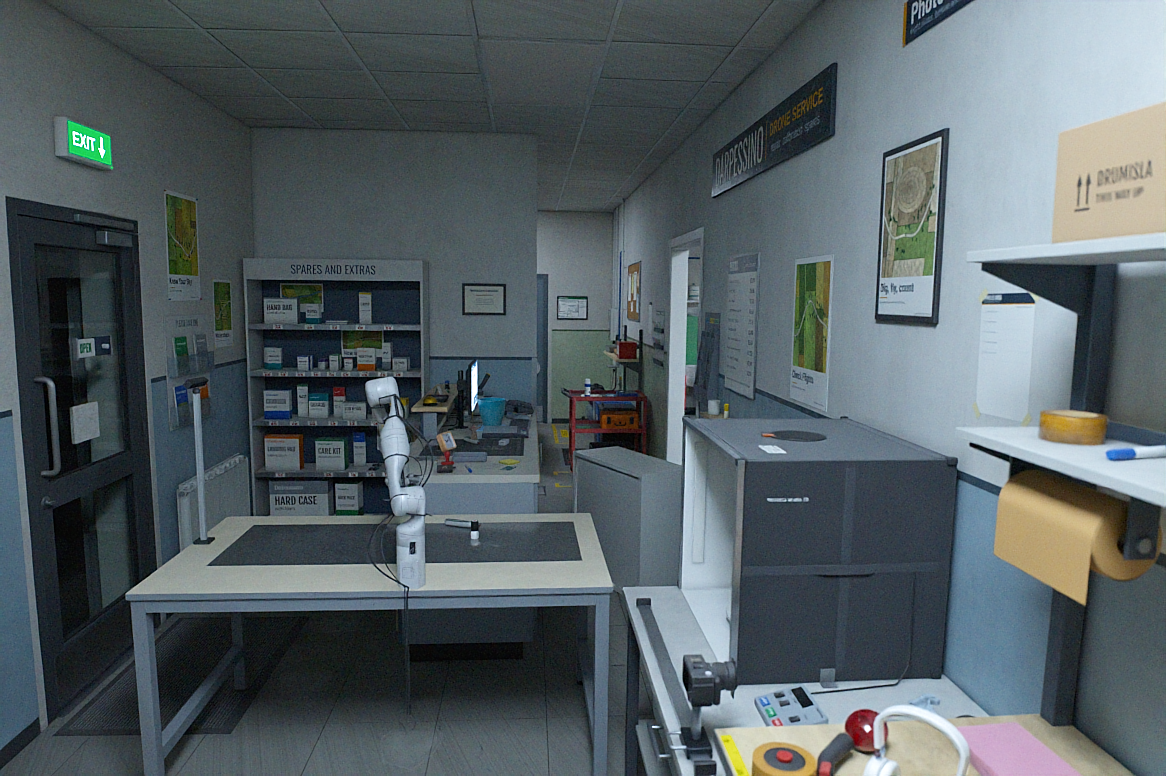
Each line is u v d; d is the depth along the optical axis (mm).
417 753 2944
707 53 3646
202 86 4288
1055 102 1643
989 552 1888
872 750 1460
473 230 5545
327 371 5284
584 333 10653
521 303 5635
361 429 5630
